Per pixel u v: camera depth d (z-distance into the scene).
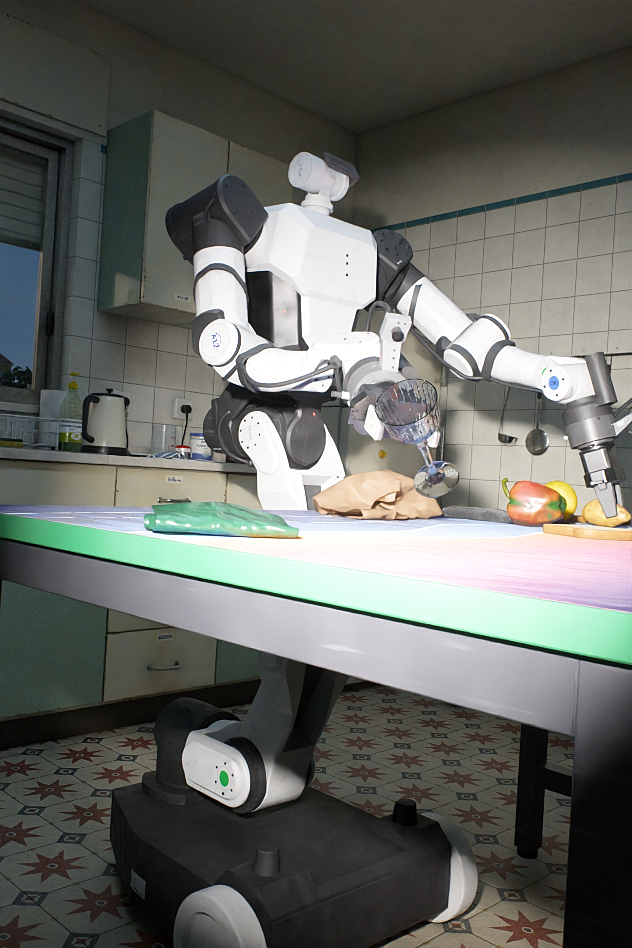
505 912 1.758
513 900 1.812
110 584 0.797
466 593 0.512
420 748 2.810
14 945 1.532
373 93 3.828
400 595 0.547
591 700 0.465
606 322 3.302
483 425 3.682
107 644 2.721
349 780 2.472
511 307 3.609
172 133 3.143
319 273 1.583
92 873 1.819
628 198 3.261
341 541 0.819
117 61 3.330
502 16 3.139
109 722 2.811
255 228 1.524
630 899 0.445
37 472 2.532
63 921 1.622
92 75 3.240
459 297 3.804
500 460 3.613
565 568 0.676
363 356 1.277
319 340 1.325
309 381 1.347
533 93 3.581
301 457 1.656
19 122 3.126
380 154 4.181
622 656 0.444
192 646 2.957
